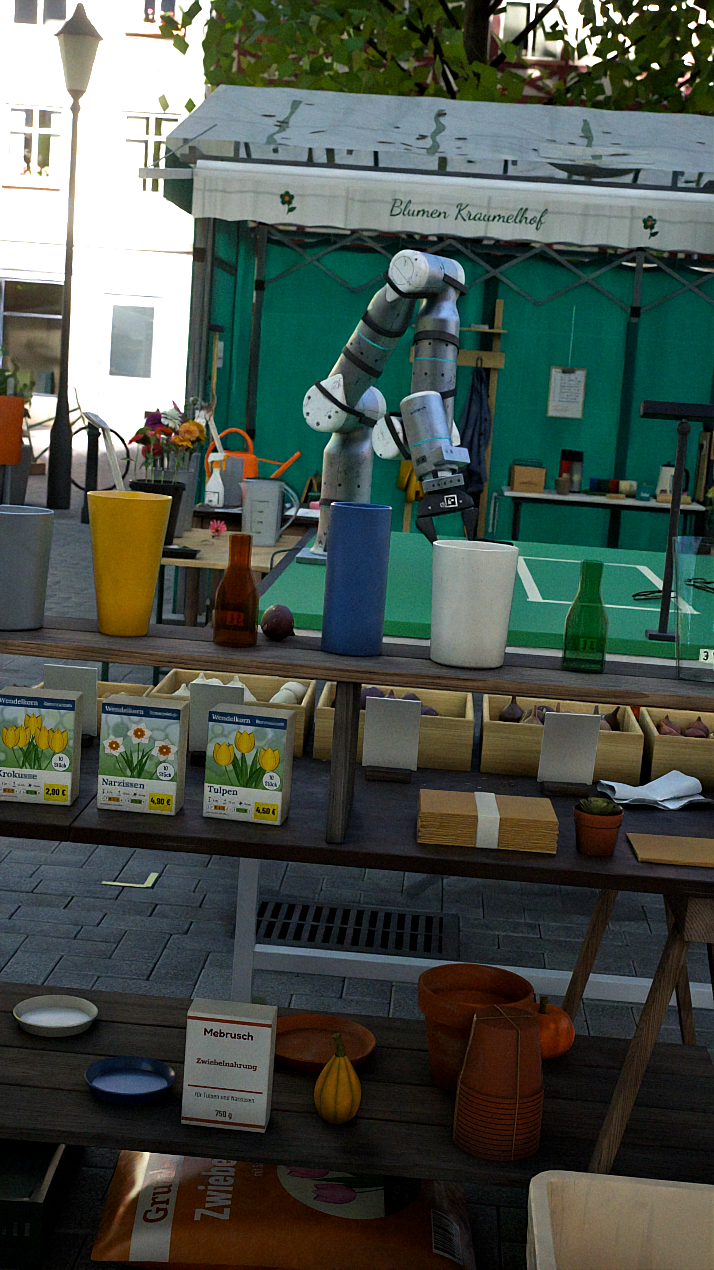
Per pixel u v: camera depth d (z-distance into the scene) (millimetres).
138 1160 2665
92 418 5407
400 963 3287
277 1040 2710
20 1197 2674
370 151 9601
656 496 10218
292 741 2260
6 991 2852
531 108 8795
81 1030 2697
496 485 10670
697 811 2478
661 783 2566
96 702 2595
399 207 7136
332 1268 2448
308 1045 2699
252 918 3288
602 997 3274
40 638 2164
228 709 2239
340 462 4023
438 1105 2526
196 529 6435
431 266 3779
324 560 4015
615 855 2207
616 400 10534
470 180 7399
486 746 2619
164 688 2743
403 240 10555
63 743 2239
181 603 8322
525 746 2615
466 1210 2652
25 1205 2468
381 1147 2374
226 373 9603
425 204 7132
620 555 4818
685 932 2163
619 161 7537
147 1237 2449
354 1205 2523
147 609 2233
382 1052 2710
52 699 2230
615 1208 2135
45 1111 2410
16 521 2167
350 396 3939
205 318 8089
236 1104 2388
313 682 2834
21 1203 2467
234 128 7911
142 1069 2563
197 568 6676
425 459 3693
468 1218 2630
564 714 2491
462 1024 2516
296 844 2149
